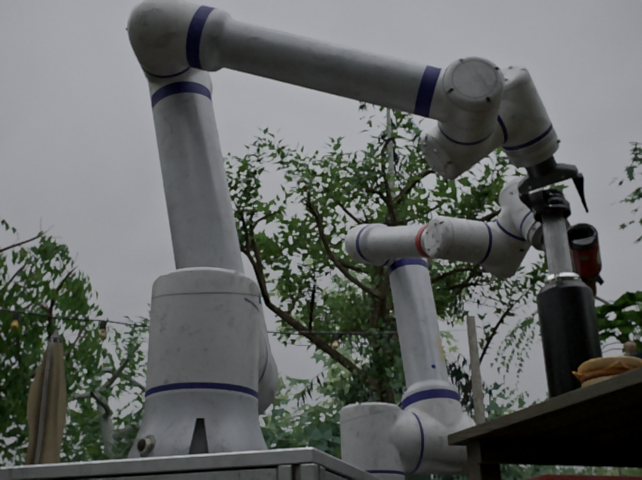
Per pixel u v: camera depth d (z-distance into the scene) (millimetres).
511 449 1491
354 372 6031
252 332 1147
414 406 2136
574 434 1452
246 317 1141
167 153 1466
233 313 1125
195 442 1047
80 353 10718
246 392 1102
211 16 1395
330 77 1363
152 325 1142
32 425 6077
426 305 2303
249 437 1067
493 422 1401
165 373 1088
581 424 1356
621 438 1504
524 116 1453
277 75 1396
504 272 1908
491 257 1870
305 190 6097
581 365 1239
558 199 1455
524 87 1438
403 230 2089
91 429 12595
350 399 6117
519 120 1451
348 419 2046
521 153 1490
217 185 1442
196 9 1406
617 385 1107
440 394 2131
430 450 2043
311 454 831
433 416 2098
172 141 1467
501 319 6665
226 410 1067
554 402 1240
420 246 1973
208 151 1465
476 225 1861
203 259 1368
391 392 6550
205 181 1432
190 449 1043
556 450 1519
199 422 1057
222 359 1092
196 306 1112
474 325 5690
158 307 1139
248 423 1083
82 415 15728
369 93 1357
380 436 2004
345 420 2055
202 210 1405
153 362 1112
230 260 1384
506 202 1856
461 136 1366
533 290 6757
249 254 6905
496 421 1392
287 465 835
